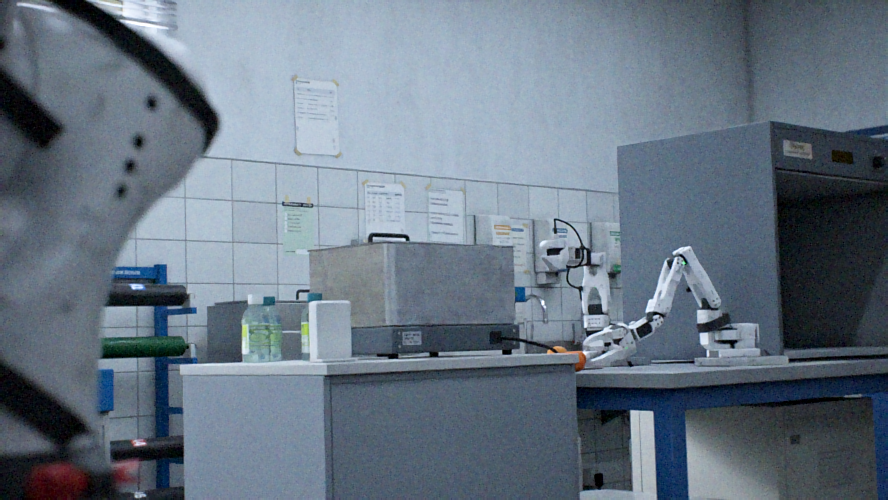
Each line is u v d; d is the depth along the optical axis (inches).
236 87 191.14
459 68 222.60
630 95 253.85
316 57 201.66
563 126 239.82
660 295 108.44
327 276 98.79
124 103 28.03
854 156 127.15
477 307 99.09
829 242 142.90
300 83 198.99
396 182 211.02
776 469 122.93
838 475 129.91
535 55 235.95
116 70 28.02
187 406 95.39
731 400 101.76
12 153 26.81
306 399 84.61
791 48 274.38
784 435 123.96
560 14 241.40
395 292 93.65
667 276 108.99
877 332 138.42
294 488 85.33
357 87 206.86
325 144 201.46
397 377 87.52
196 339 183.53
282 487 86.33
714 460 128.15
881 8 259.40
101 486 26.40
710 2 274.23
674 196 125.25
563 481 97.95
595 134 245.87
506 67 230.54
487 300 99.87
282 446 86.45
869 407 134.87
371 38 209.56
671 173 125.59
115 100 27.89
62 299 26.81
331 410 83.57
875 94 259.86
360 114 206.89
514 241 228.64
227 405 91.47
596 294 234.40
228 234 188.37
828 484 128.55
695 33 269.85
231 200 189.21
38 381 26.29
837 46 266.39
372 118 208.54
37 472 25.11
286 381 86.30
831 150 124.33
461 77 222.77
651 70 258.92
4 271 26.50
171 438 169.82
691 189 123.78
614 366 119.50
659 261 126.40
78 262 27.11
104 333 173.97
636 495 124.61
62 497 25.58
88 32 28.11
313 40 201.49
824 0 268.89
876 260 138.71
